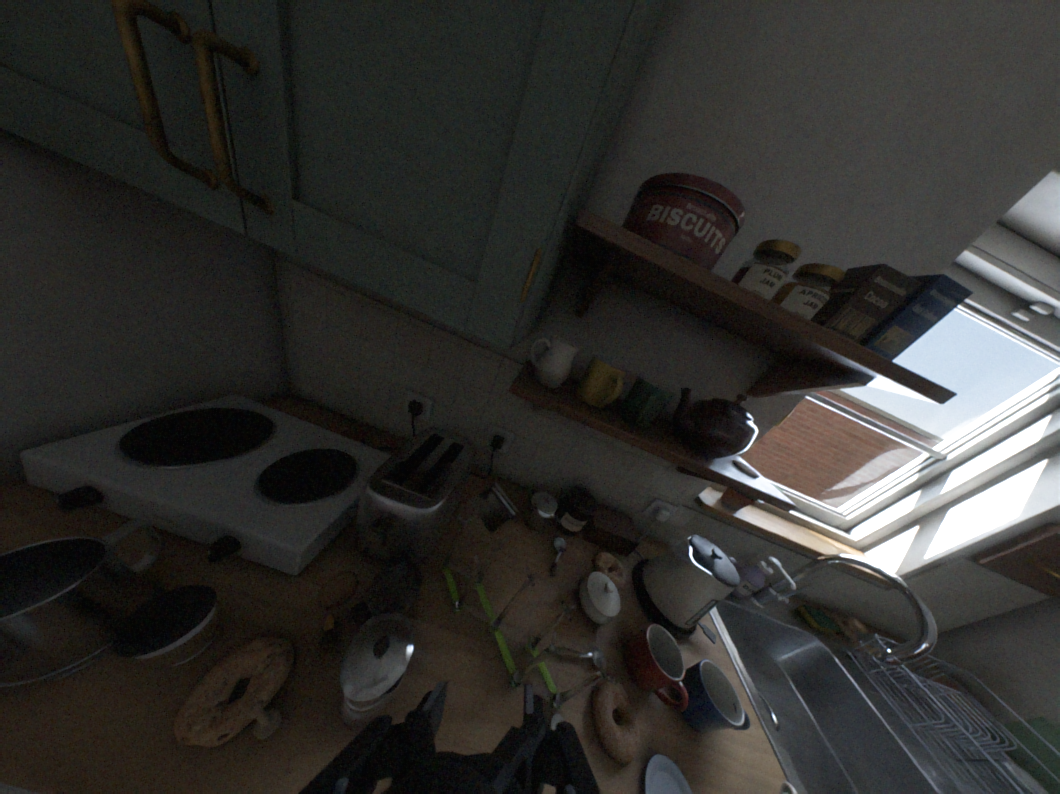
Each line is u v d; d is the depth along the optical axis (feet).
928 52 1.099
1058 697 2.225
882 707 2.062
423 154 0.730
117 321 1.317
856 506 2.807
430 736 0.393
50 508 1.185
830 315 1.274
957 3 1.036
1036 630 2.410
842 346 1.079
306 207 0.811
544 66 0.604
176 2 0.635
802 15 1.097
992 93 1.127
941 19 1.058
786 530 2.519
